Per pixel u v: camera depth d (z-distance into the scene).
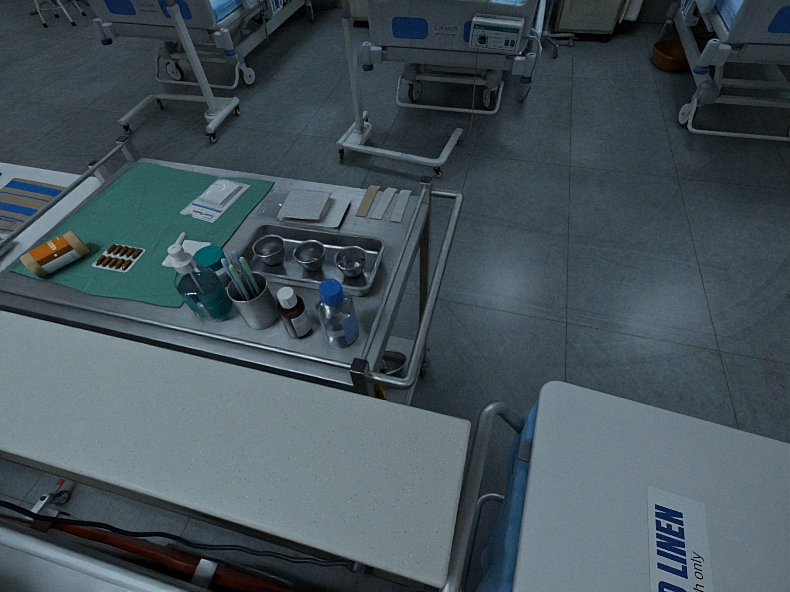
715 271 1.934
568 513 0.546
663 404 1.546
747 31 1.970
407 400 1.266
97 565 0.467
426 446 0.494
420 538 0.435
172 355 0.586
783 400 1.540
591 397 0.644
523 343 1.731
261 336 0.721
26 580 0.486
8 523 0.531
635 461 0.583
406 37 2.365
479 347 1.726
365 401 0.532
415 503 0.456
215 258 0.761
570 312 1.820
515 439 0.688
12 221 1.028
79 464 0.497
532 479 0.573
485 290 1.915
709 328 1.743
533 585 0.500
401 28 2.335
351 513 0.452
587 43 3.547
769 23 1.930
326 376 0.668
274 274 0.764
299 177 2.515
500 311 1.837
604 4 3.321
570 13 3.422
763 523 0.532
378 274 0.801
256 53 3.680
